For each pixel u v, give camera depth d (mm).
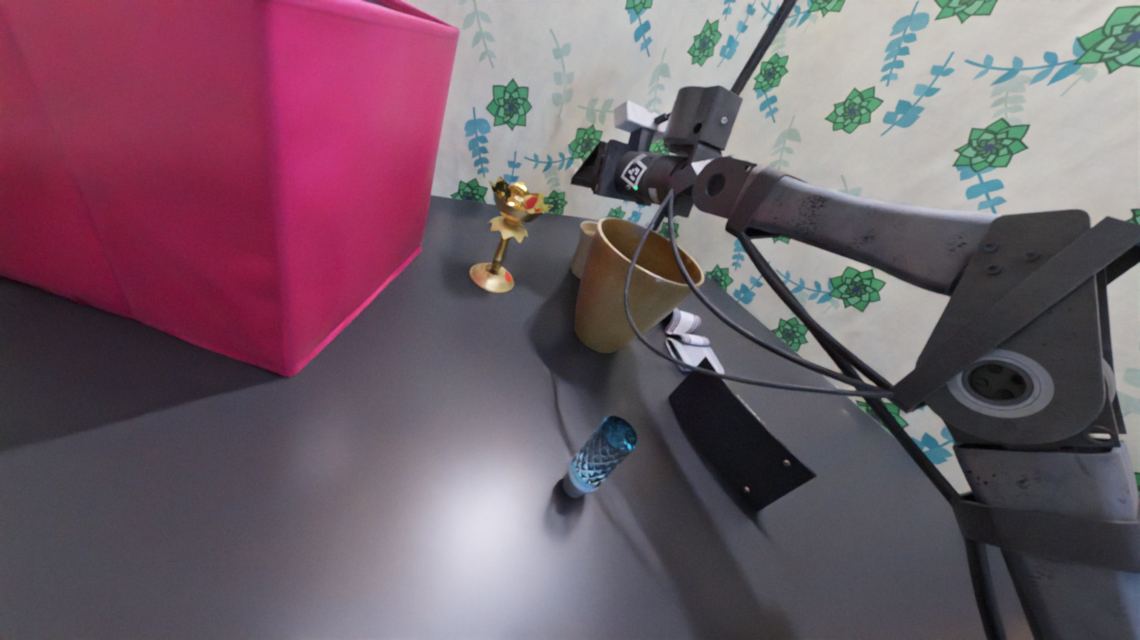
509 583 256
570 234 788
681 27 680
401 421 317
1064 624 176
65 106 197
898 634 342
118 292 277
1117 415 195
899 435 237
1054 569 180
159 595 192
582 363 470
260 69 174
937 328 212
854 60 665
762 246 810
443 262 526
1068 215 175
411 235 455
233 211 222
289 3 170
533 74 616
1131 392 454
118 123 197
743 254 845
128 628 181
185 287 264
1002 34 525
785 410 570
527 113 657
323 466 268
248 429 268
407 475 285
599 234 416
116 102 191
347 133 248
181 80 179
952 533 491
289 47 179
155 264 255
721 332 699
